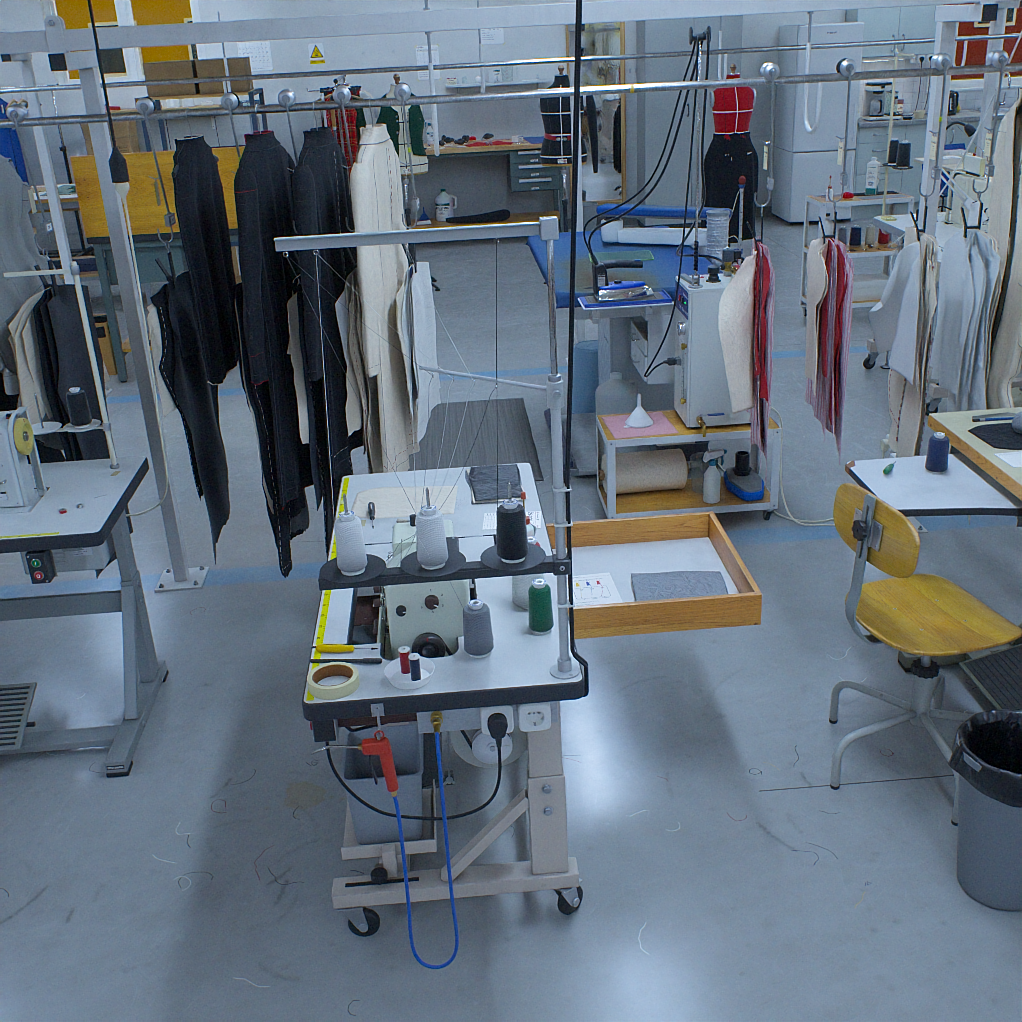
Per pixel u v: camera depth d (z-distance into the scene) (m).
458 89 10.593
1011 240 3.837
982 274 3.566
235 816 3.092
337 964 2.586
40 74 10.425
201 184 3.438
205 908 2.772
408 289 3.601
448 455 5.558
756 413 3.733
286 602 4.233
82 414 3.312
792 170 10.652
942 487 3.160
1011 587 4.069
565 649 2.199
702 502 4.653
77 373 3.664
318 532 4.807
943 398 6.013
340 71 5.848
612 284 4.531
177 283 3.636
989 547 4.371
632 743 3.312
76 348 3.655
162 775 3.280
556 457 2.038
